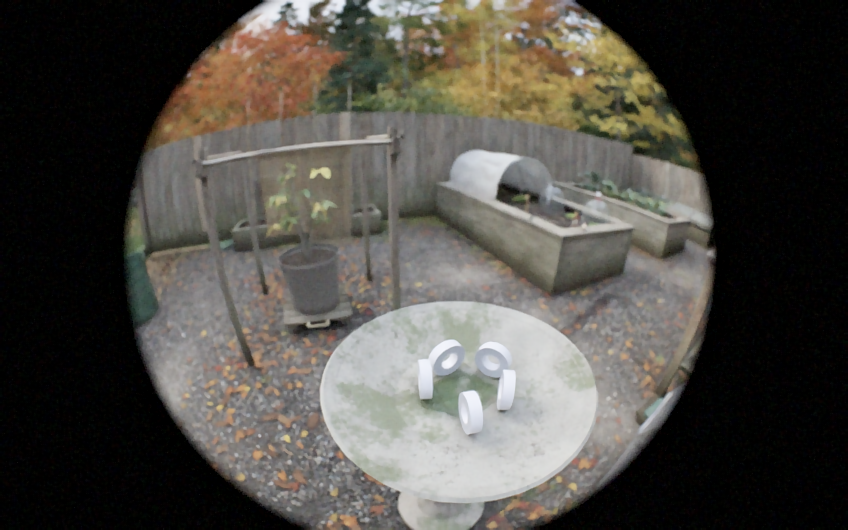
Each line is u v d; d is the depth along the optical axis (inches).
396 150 48.47
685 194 162.90
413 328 25.88
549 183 127.88
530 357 22.40
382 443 14.84
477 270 103.93
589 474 31.03
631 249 125.05
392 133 49.24
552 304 81.73
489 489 11.07
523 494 30.72
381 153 148.48
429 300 85.64
